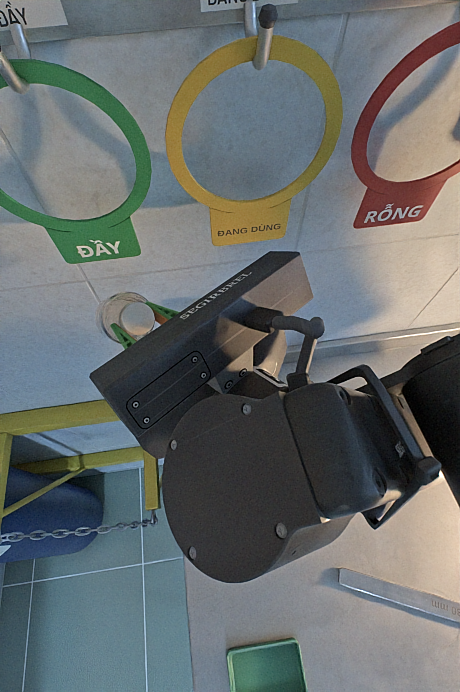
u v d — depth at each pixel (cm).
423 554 54.8
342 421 10.4
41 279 41.5
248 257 43.2
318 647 50.0
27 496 81.0
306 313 56.8
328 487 9.7
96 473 147.1
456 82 28.4
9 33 21.6
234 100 27.2
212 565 11.4
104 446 111.2
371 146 32.3
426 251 47.1
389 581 52.8
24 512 85.9
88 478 146.6
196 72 21.7
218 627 51.3
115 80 25.0
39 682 117.7
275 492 10.6
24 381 64.0
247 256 43.0
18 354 55.5
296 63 22.1
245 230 33.8
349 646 50.0
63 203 33.0
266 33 19.0
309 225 39.9
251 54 21.3
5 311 45.8
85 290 44.3
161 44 23.5
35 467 114.2
